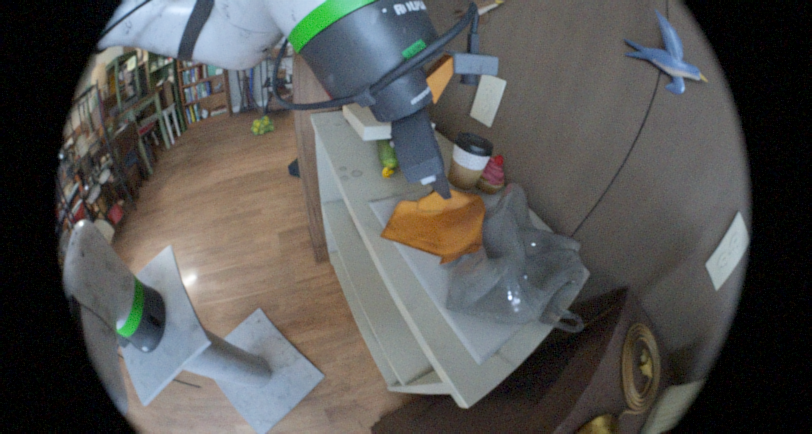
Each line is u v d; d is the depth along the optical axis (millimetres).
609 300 254
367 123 306
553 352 300
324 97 599
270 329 762
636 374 94
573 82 251
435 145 135
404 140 144
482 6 318
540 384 215
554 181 345
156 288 222
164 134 1506
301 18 83
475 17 112
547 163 350
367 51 102
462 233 275
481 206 301
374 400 644
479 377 166
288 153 1846
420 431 288
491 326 211
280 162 1721
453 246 275
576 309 323
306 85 543
